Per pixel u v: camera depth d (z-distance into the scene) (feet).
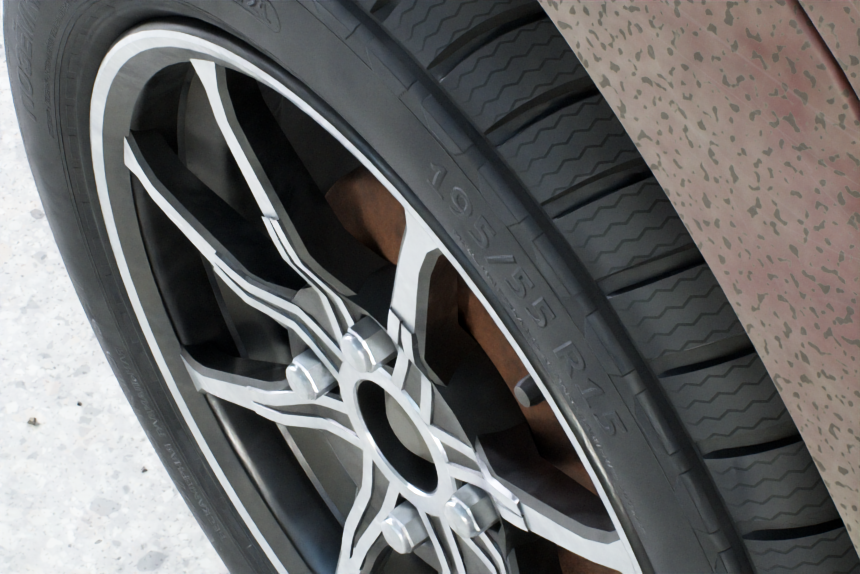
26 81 3.332
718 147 1.659
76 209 3.504
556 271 2.262
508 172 2.283
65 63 3.191
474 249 2.365
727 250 1.717
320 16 2.394
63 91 3.266
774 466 2.242
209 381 3.514
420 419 2.989
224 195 3.437
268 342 3.611
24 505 4.229
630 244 2.227
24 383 4.396
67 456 4.296
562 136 2.244
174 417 3.713
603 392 2.295
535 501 2.728
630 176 2.249
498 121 2.274
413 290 2.668
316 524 3.667
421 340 2.766
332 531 3.668
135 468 4.283
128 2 2.894
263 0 2.476
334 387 3.232
